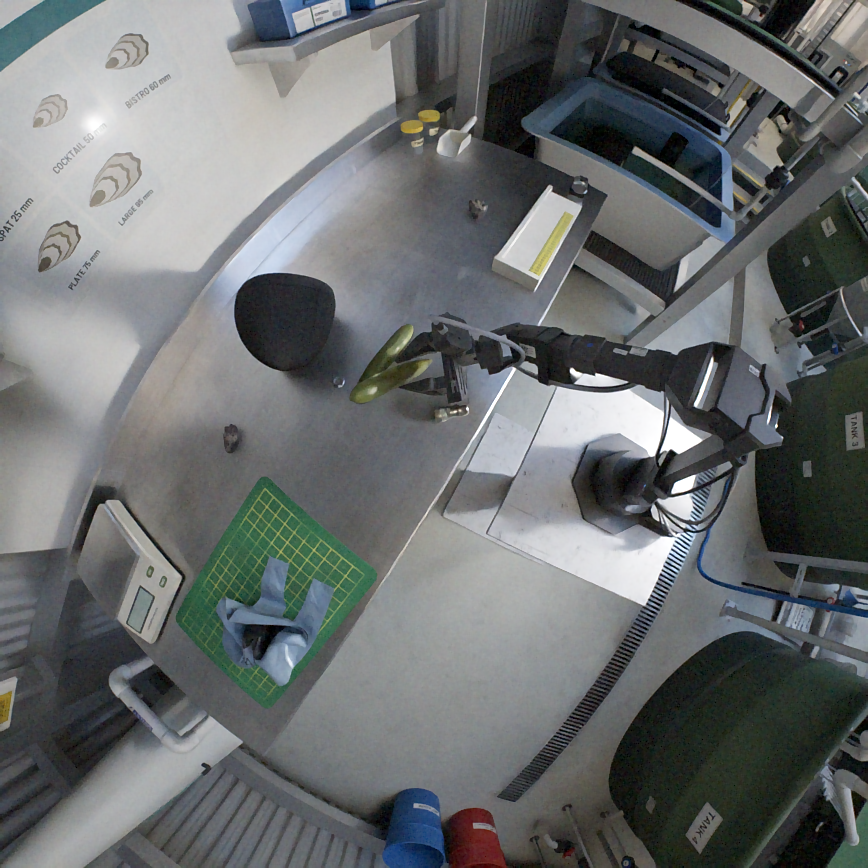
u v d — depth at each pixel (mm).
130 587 464
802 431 1145
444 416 574
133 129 275
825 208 1174
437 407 603
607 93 1108
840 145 271
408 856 762
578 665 1260
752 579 1309
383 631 1313
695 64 1336
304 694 480
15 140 136
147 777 425
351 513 562
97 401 499
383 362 587
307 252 684
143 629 461
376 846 830
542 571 1373
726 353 247
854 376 877
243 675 481
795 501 1132
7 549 332
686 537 1394
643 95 1084
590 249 1258
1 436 293
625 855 623
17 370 282
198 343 637
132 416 535
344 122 669
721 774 574
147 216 408
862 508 726
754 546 1349
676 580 1338
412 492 571
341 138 708
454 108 1213
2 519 317
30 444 359
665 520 525
